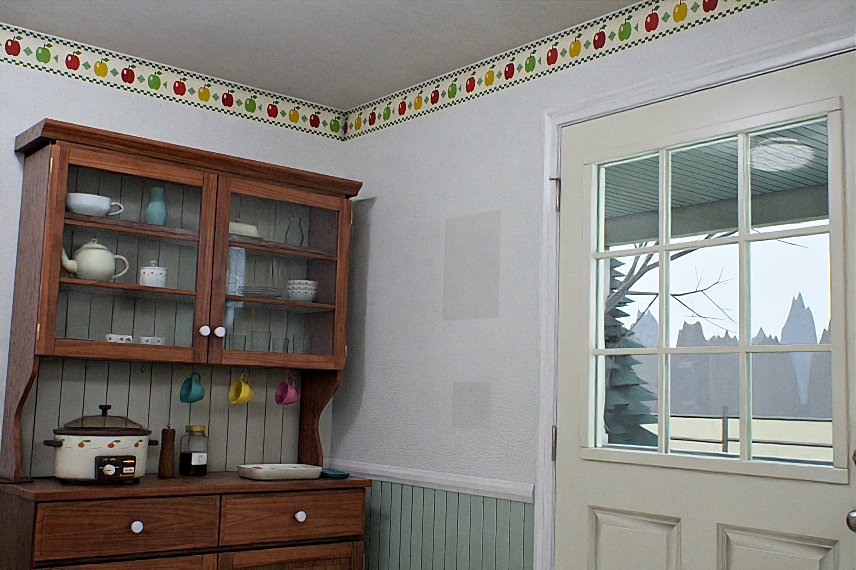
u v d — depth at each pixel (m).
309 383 3.751
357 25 3.110
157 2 2.976
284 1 2.937
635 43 2.853
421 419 3.460
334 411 3.898
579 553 2.830
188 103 3.596
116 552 2.849
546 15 2.980
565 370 2.943
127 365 3.350
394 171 3.738
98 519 2.821
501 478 3.113
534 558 2.944
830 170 2.324
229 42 3.300
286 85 3.744
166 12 3.053
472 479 3.209
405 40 3.228
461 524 3.241
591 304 2.884
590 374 2.860
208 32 3.213
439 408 3.389
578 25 3.044
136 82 3.470
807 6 2.427
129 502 2.885
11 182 3.169
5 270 3.138
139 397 3.370
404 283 3.618
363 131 3.932
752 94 2.526
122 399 3.331
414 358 3.526
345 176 4.005
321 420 3.874
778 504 2.356
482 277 3.280
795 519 2.318
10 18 3.146
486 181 3.312
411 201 3.634
